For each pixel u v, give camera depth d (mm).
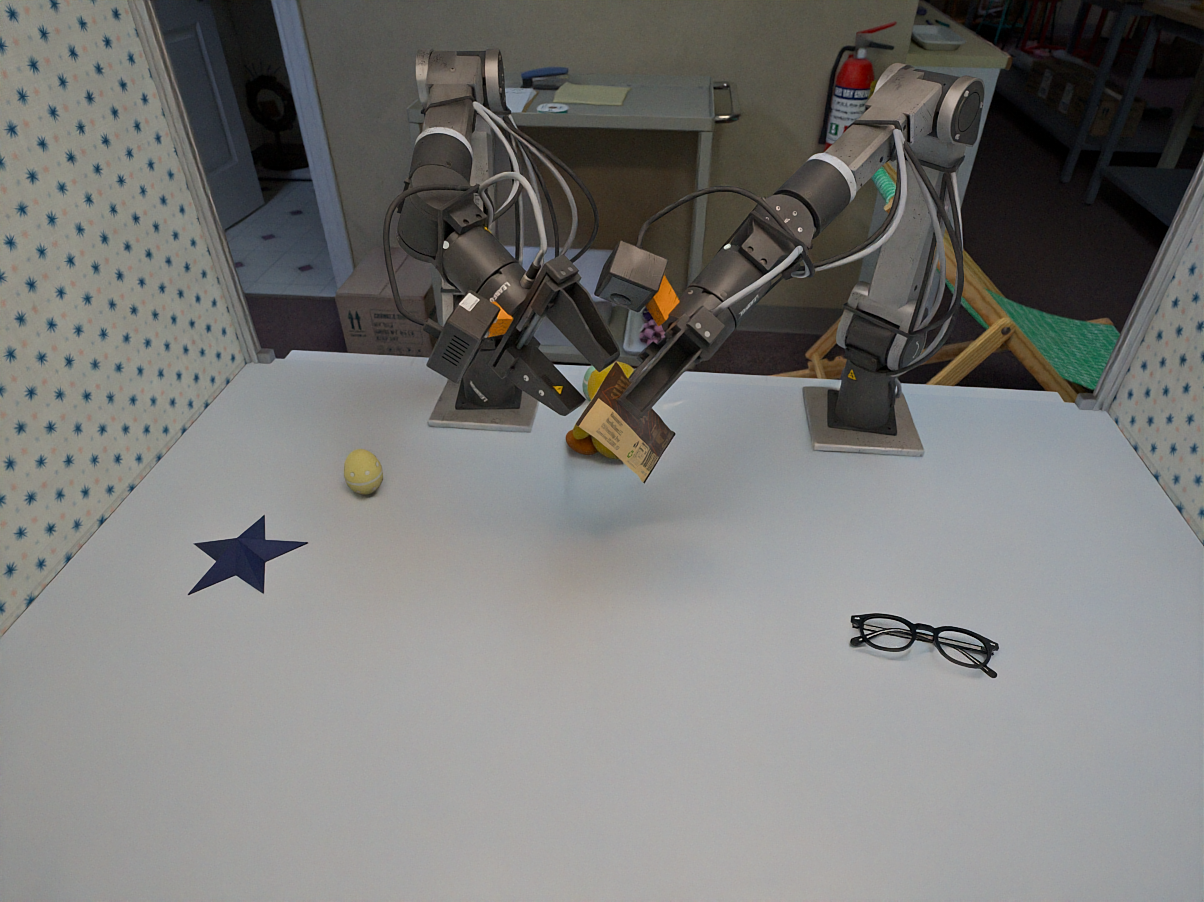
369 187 2623
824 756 664
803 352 2683
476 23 2283
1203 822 618
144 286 939
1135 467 980
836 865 592
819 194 700
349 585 818
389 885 579
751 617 785
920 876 585
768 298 2733
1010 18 7537
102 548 861
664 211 694
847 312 969
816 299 2718
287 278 3144
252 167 3666
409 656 746
